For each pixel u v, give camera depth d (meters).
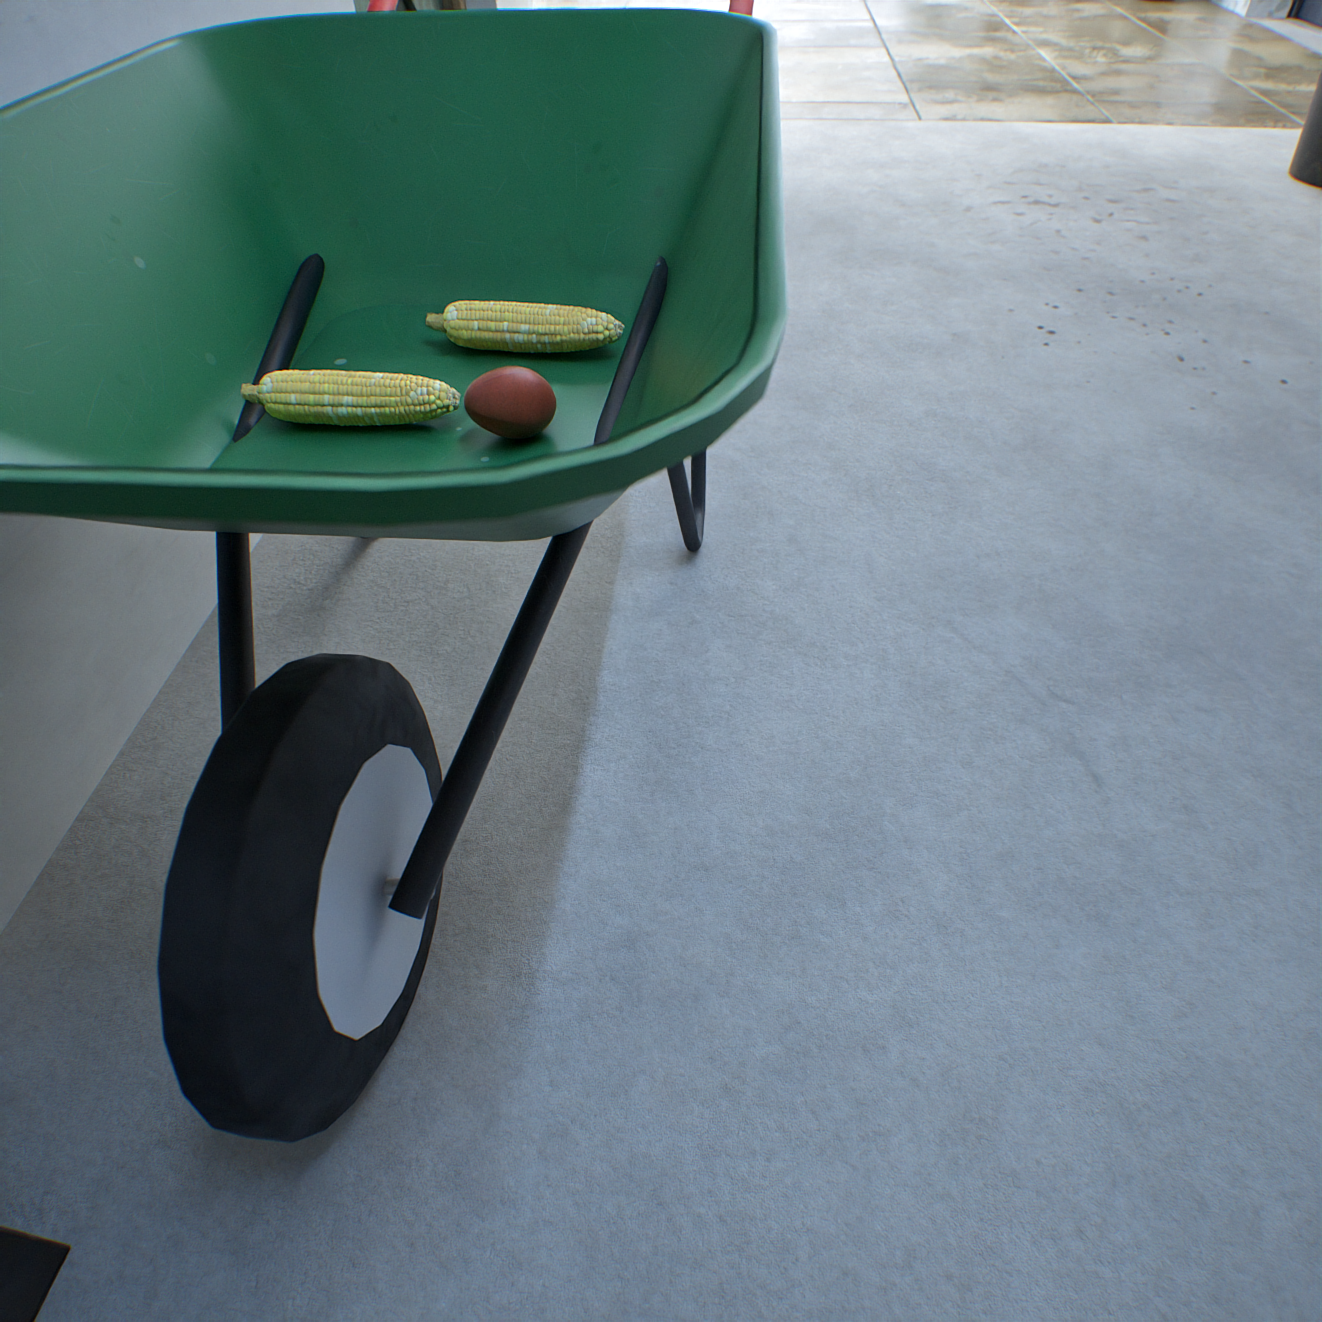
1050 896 0.777
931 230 1.932
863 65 3.111
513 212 0.902
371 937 0.588
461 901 0.786
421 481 0.263
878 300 1.673
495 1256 0.593
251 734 0.494
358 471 0.694
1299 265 1.774
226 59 0.835
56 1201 0.619
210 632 1.046
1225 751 0.888
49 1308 0.573
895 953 0.743
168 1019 0.450
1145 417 1.353
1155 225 1.941
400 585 1.100
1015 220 1.971
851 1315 0.565
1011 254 1.828
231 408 0.749
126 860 0.822
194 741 0.925
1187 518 1.167
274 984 0.471
